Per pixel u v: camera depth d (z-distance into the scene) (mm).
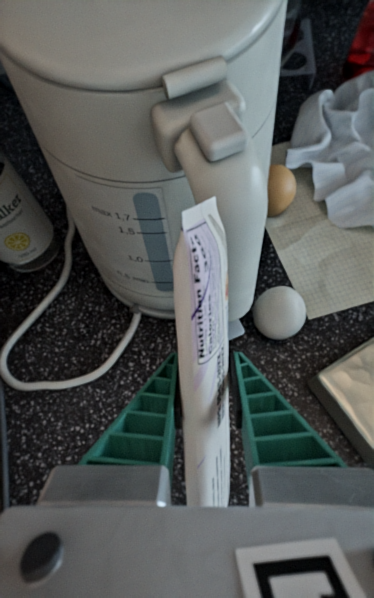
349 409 261
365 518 65
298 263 352
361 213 361
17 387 315
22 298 358
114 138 161
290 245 361
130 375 318
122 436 101
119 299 340
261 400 116
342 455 281
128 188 187
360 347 280
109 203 200
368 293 334
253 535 63
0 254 334
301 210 377
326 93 380
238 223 147
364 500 78
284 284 344
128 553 61
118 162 173
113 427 104
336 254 353
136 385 314
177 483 281
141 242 226
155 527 65
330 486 81
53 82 148
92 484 84
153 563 60
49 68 143
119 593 57
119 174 179
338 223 363
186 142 141
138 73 138
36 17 148
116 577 58
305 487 81
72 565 60
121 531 64
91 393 314
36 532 65
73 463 292
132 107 148
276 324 284
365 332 319
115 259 256
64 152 182
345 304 331
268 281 346
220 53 141
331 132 398
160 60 138
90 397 312
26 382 322
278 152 412
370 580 58
